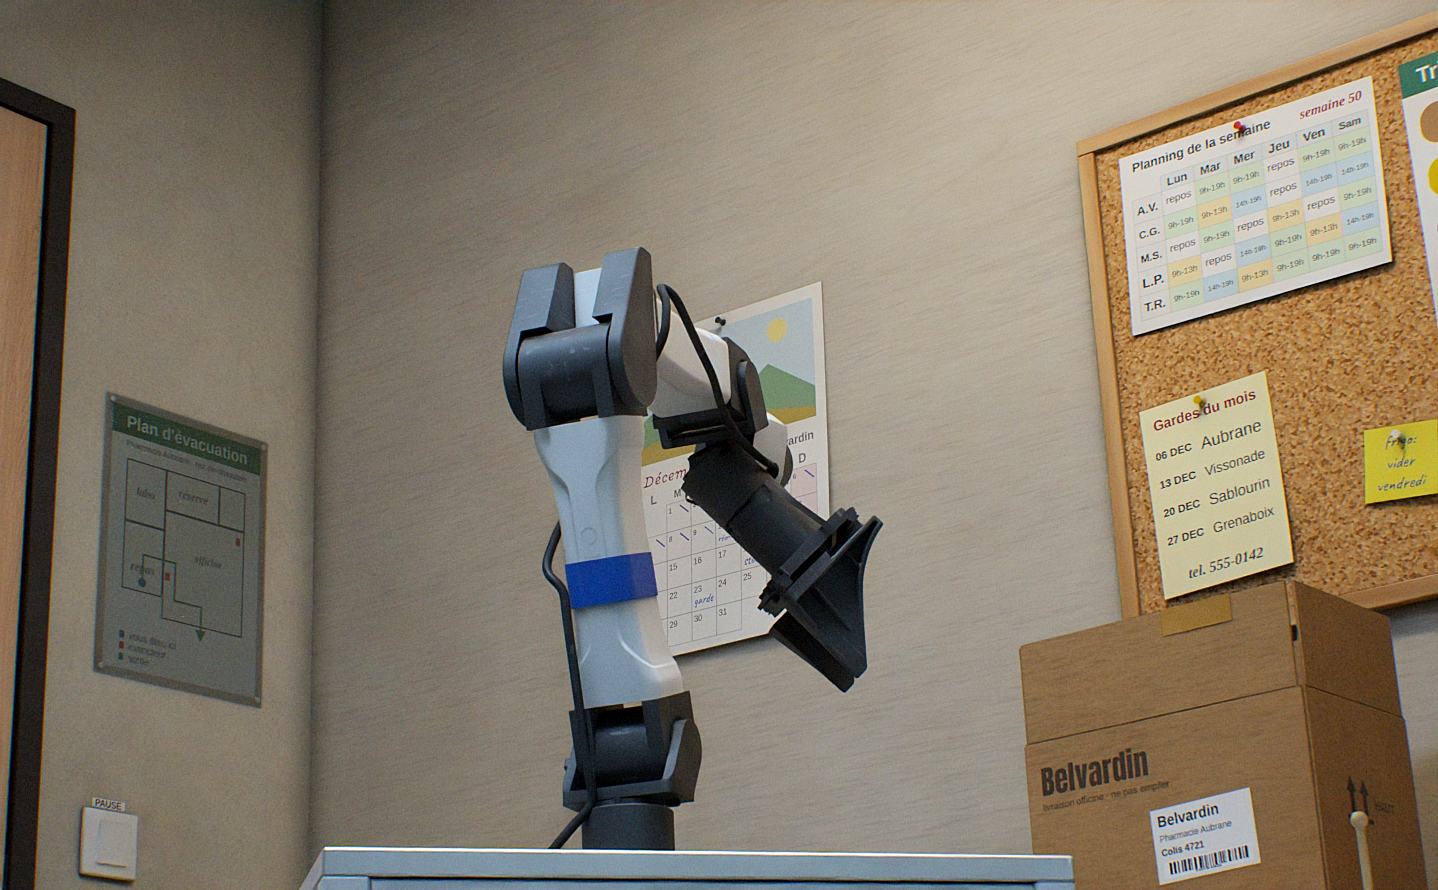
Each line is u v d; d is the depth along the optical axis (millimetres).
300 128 3600
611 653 1671
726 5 3168
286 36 3623
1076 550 2639
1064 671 2260
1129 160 2704
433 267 3401
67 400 3135
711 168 3115
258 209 3490
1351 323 2488
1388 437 2431
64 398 3132
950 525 2750
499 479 3219
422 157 3473
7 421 3054
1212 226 2616
